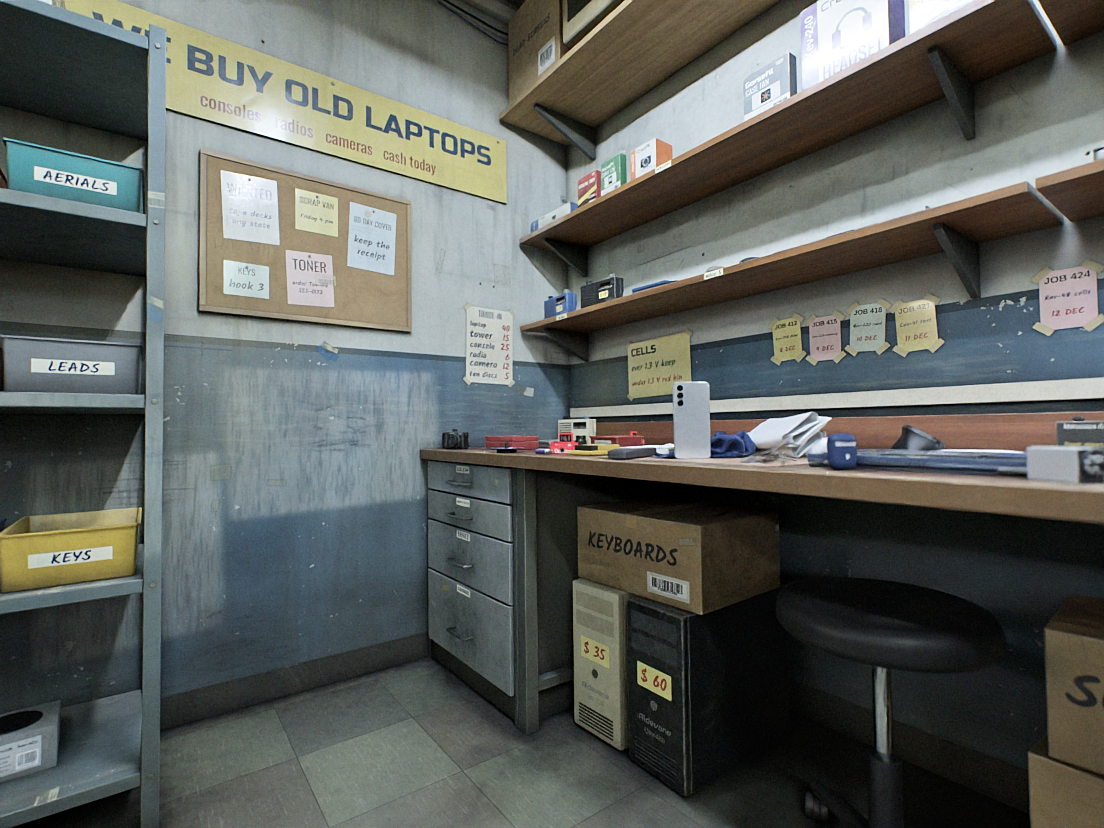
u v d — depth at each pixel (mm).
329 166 1811
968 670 772
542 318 2318
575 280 2366
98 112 1373
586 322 2058
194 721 1543
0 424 1328
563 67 1878
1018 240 1160
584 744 1407
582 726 1470
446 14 2089
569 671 1548
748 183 1685
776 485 848
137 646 1472
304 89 1761
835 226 1470
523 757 1355
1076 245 1088
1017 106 1163
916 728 1305
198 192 1587
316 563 1749
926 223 1083
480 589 1637
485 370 2139
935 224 1089
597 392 2244
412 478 1950
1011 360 1168
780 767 1303
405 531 1929
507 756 1360
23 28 1087
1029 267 1145
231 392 1622
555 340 2356
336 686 1743
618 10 1635
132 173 1160
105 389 1124
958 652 764
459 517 1675
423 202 2008
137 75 1233
